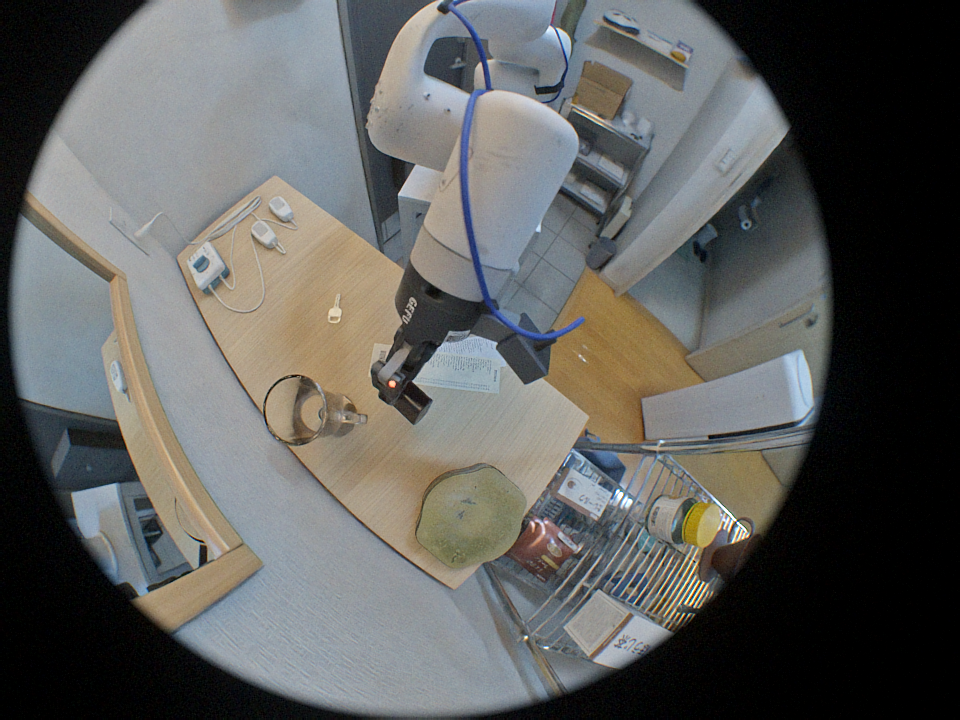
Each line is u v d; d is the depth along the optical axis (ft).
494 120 0.382
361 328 1.420
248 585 0.324
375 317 1.448
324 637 0.302
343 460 1.128
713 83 2.097
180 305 1.273
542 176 0.411
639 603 0.807
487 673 0.339
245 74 1.229
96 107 0.529
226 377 1.221
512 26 0.459
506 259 0.528
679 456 3.475
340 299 1.493
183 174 1.379
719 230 5.443
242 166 1.775
